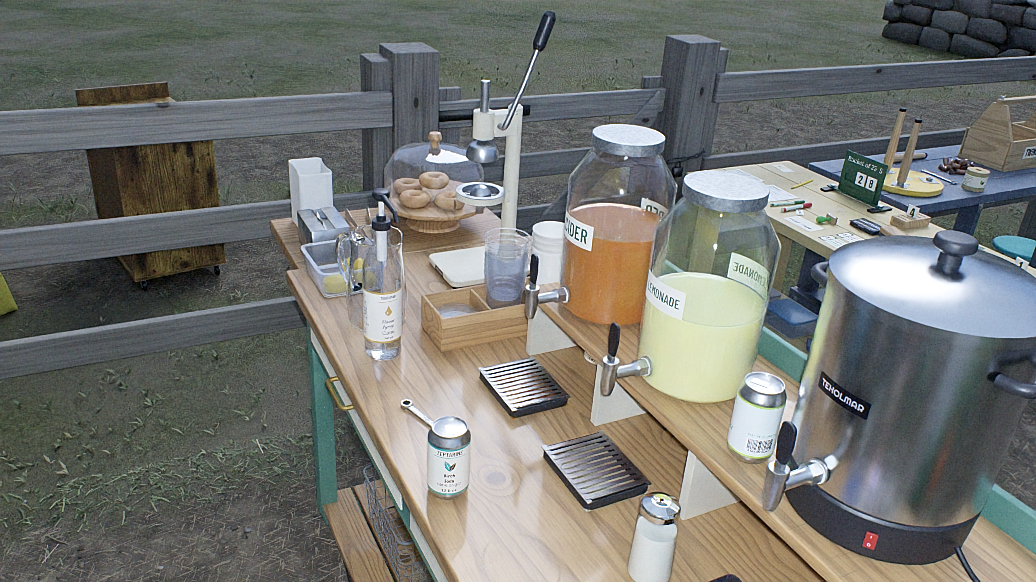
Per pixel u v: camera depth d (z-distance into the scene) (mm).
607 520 1269
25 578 2221
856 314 921
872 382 920
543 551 1203
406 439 1415
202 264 3785
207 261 3794
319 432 2087
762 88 3231
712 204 1173
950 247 916
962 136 3928
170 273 3709
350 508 2189
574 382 1606
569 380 1612
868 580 990
